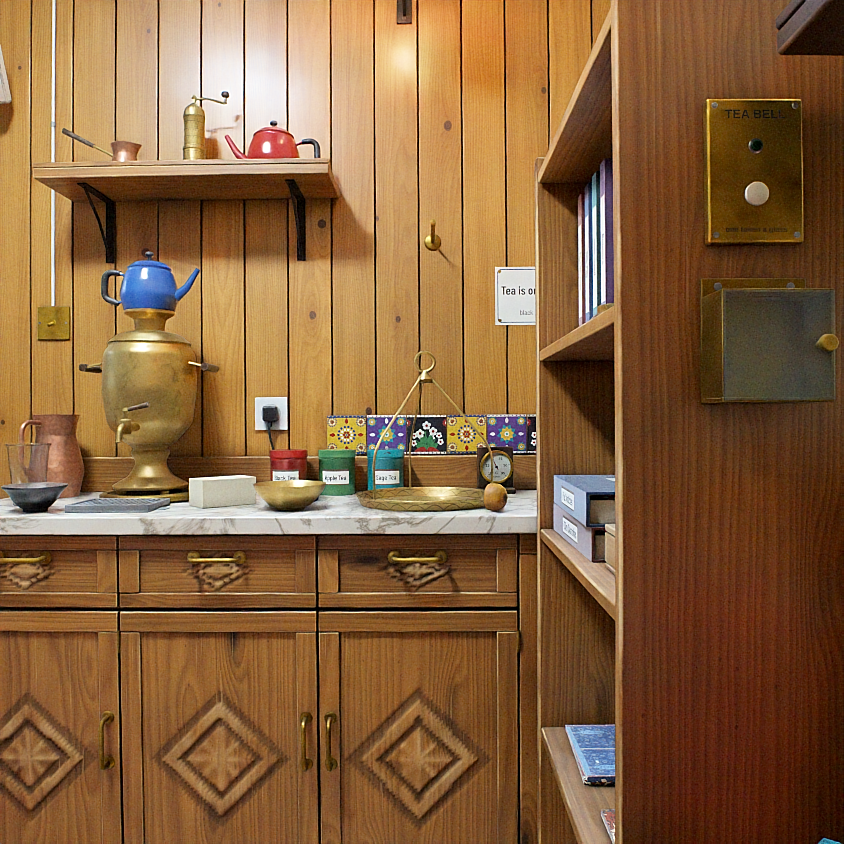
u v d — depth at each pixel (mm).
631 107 765
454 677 1427
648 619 767
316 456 1883
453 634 1426
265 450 1902
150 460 1670
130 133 1902
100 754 1390
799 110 749
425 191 1896
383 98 1896
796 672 766
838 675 766
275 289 1900
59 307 1897
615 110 769
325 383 1900
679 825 768
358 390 1899
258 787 1433
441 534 1421
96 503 1520
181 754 1431
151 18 1900
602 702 1361
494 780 1427
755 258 764
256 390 1902
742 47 764
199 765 1432
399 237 1897
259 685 1430
